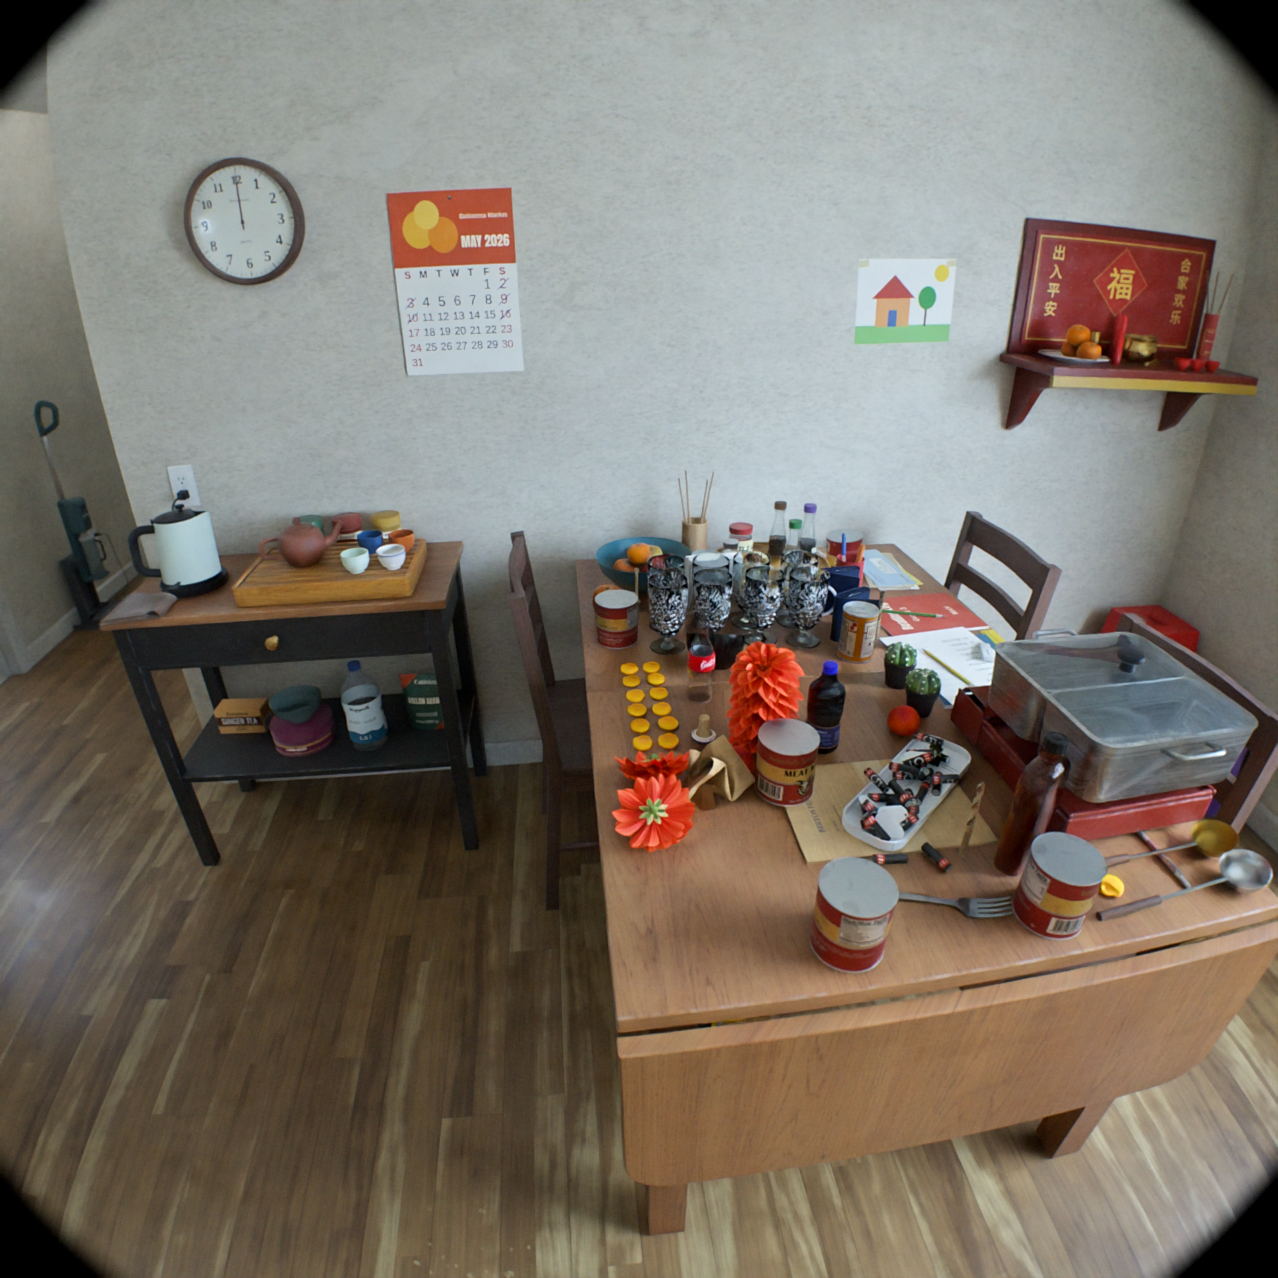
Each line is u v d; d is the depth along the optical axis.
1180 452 2.176
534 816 2.199
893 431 2.050
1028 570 1.661
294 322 1.745
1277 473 1.907
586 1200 1.256
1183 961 0.867
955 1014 0.837
